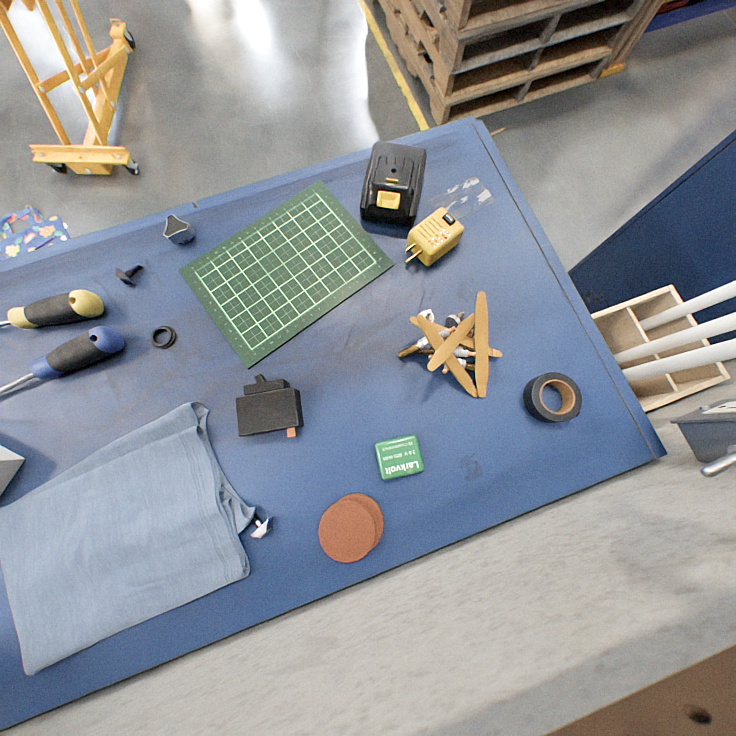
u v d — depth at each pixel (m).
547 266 0.371
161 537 0.294
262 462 0.324
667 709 0.097
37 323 0.340
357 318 0.357
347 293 0.361
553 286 0.365
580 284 1.068
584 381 0.341
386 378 0.342
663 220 0.759
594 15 1.361
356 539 0.296
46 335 0.354
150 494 0.307
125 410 0.335
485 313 0.321
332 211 0.385
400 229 0.382
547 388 0.340
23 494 0.317
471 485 0.318
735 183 0.615
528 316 0.357
